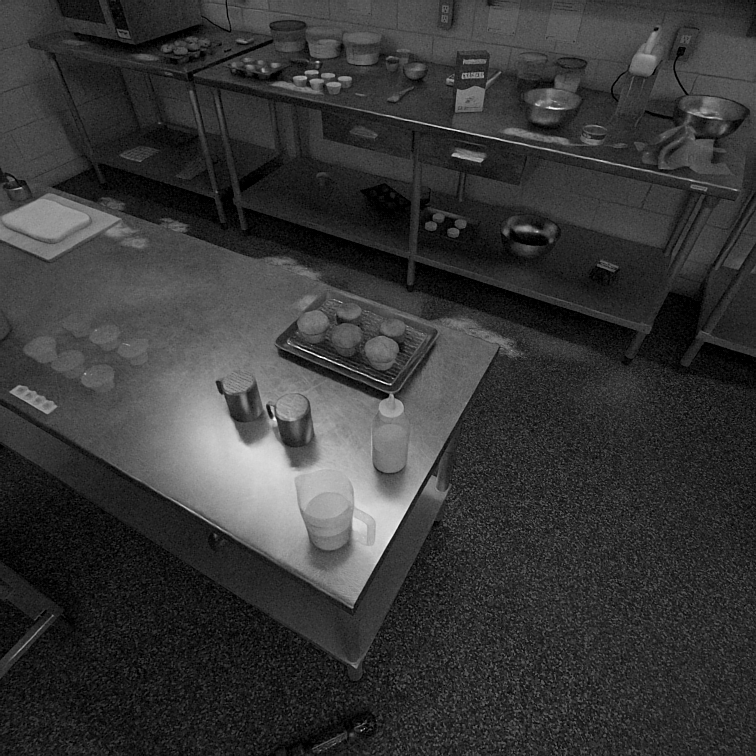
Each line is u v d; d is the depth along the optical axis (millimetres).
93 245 1478
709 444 2044
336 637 1315
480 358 1162
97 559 1709
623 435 2074
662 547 1746
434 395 1084
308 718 1403
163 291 1329
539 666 1493
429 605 1611
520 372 2317
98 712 1411
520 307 2639
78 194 3458
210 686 1455
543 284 2363
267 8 2816
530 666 1493
